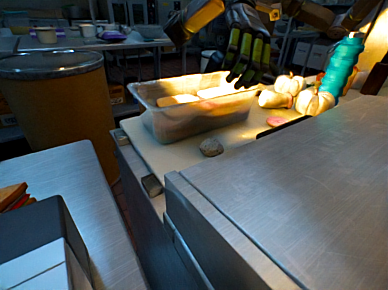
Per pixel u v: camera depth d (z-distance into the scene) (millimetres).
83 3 4102
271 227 173
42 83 987
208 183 234
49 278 138
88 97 1152
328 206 191
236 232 167
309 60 4521
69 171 405
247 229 173
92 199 350
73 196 354
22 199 313
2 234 169
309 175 235
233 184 229
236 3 365
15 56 1207
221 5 460
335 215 181
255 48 325
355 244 155
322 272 138
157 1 4303
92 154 453
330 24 984
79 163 427
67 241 170
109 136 1398
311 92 597
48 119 1087
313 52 4406
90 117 1206
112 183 1553
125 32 2212
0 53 1328
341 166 248
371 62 1012
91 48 1591
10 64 1044
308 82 904
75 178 390
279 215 185
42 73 957
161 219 320
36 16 3820
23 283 135
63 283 136
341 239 159
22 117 1092
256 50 324
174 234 274
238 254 151
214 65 1127
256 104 671
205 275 225
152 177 368
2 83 999
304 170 245
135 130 507
